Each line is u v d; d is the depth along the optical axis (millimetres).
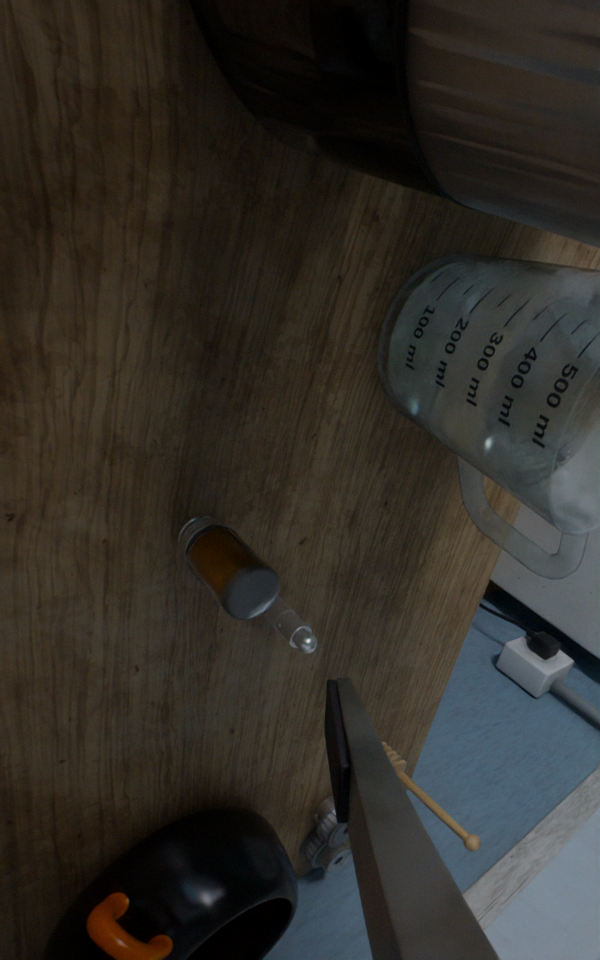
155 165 117
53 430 129
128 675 187
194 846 235
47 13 98
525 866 529
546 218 98
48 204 108
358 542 266
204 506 181
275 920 289
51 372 122
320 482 223
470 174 96
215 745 250
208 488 178
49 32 99
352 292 181
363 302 188
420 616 354
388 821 74
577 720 810
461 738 660
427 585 341
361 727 97
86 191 111
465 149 91
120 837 224
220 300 145
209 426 166
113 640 175
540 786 652
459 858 508
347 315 186
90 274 118
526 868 528
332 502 236
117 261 121
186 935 215
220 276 141
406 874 65
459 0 77
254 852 258
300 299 166
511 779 639
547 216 97
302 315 171
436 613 369
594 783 693
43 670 159
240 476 187
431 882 65
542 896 513
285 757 307
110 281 122
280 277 156
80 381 128
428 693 425
